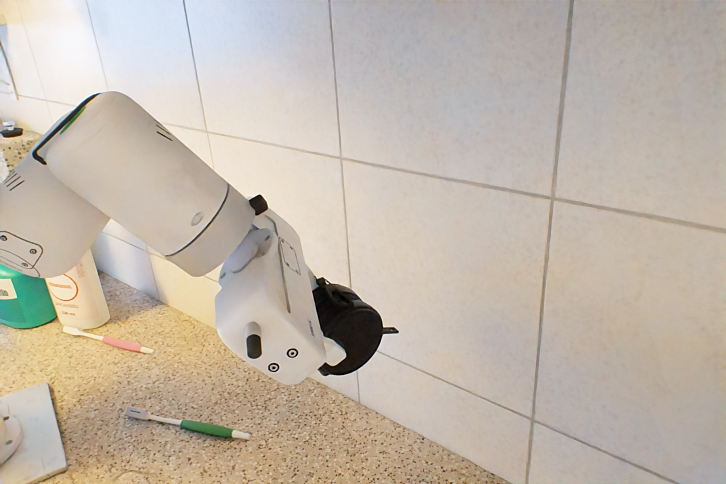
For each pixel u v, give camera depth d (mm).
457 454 713
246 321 403
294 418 782
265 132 720
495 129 516
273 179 745
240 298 417
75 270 962
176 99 817
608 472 577
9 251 406
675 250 456
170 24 762
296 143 691
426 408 719
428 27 522
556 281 534
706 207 430
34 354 953
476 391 652
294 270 498
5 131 1138
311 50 621
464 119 532
